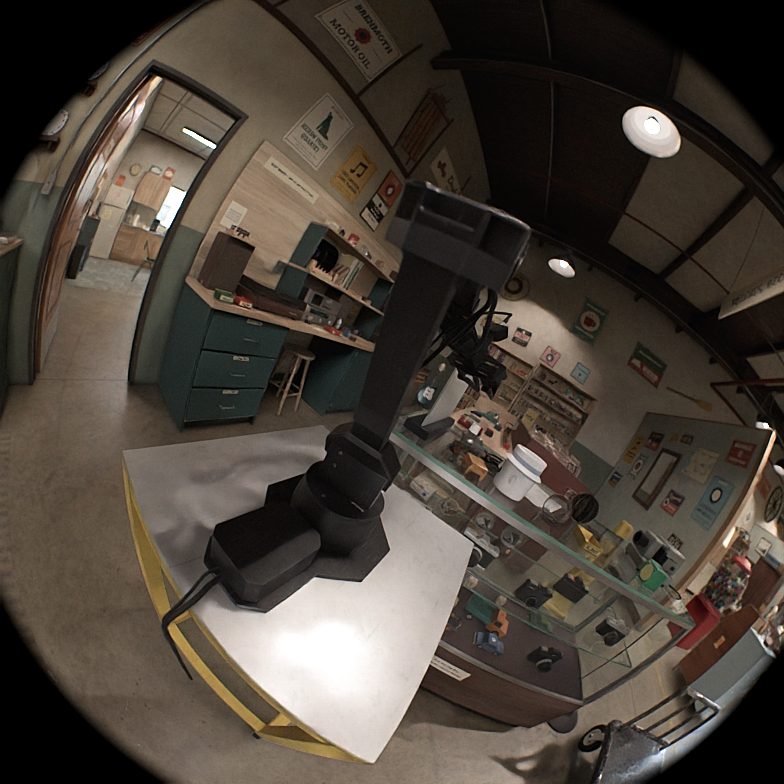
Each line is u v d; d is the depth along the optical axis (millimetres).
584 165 2117
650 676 734
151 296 1158
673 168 1092
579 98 1133
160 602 334
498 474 680
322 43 621
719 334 2532
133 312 2078
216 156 925
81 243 1488
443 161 2577
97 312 1519
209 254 1275
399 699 161
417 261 161
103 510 584
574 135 1728
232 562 187
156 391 1448
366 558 339
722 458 1554
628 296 4026
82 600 239
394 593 310
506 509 575
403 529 457
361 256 2395
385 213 2520
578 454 4590
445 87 1618
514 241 142
